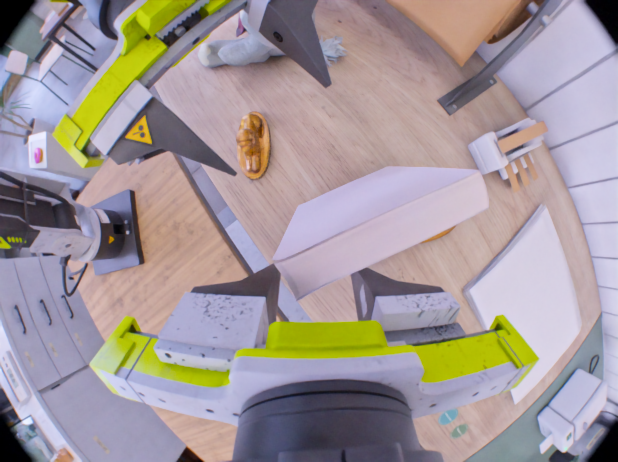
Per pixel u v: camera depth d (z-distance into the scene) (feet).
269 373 0.173
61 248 0.742
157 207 1.203
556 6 0.322
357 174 1.139
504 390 0.227
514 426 1.051
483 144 0.972
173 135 0.328
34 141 2.542
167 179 1.202
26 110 4.748
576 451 0.893
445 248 1.113
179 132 0.331
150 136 0.308
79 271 1.205
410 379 0.184
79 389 2.045
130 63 0.270
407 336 0.287
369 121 1.140
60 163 3.002
